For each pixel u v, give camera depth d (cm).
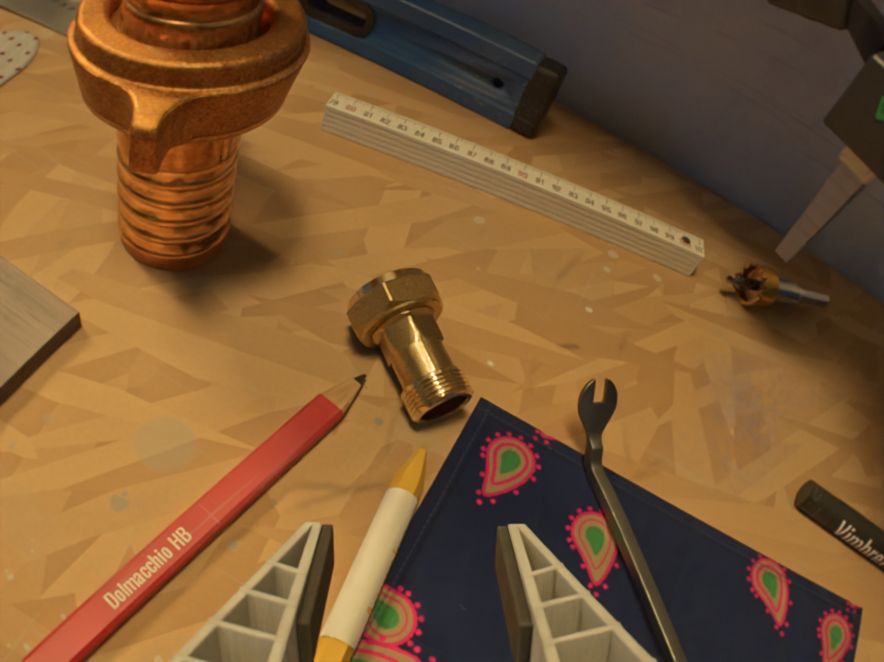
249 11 21.7
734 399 34.9
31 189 29.6
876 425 37.4
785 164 45.2
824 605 28.3
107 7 21.1
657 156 49.2
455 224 36.6
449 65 42.5
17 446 22.4
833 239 47.0
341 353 29.4
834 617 28.0
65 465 22.7
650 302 37.5
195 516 22.5
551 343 33.3
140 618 20.4
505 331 32.9
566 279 36.5
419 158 38.3
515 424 29.7
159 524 22.6
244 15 21.6
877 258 46.2
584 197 38.6
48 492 21.8
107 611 19.5
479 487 27.3
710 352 36.5
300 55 23.5
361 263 32.9
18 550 20.2
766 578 28.4
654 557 27.5
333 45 44.4
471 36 40.5
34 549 20.5
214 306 28.9
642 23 43.3
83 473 22.7
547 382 31.8
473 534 25.9
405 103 42.3
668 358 35.2
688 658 25.0
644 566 26.0
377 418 27.9
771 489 31.8
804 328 40.8
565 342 33.7
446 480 27.0
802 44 39.4
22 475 21.8
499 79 43.4
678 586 27.0
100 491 22.6
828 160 43.6
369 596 22.3
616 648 9.1
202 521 22.5
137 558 20.9
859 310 44.4
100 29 20.0
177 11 20.1
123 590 20.1
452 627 23.4
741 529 29.8
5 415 22.9
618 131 49.2
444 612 23.7
